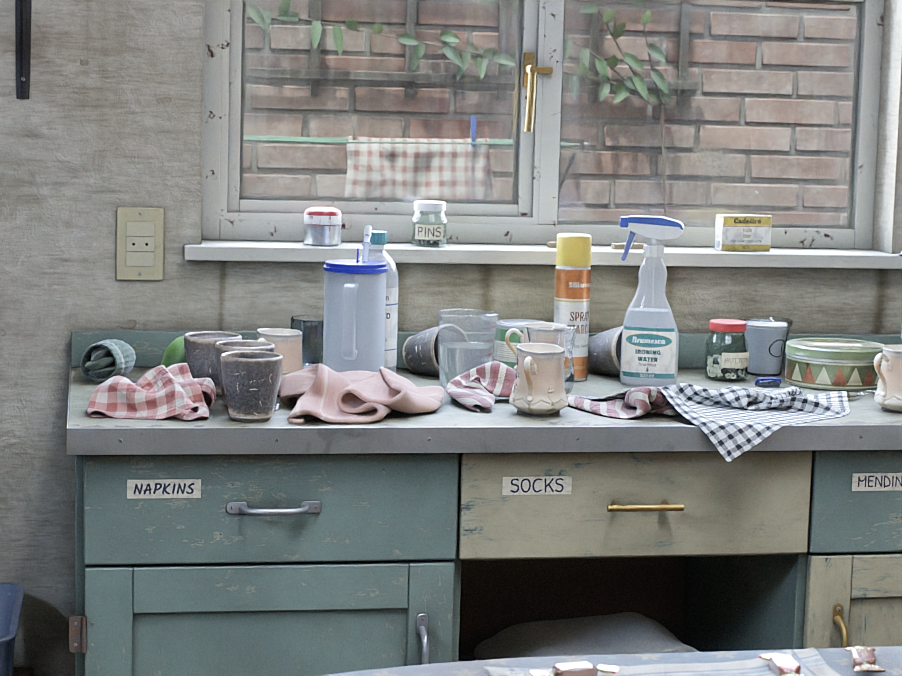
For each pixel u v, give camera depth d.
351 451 2.723
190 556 2.726
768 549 2.880
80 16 3.166
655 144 5.018
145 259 3.226
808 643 2.911
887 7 3.496
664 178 4.994
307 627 2.776
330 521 2.756
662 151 4.987
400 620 2.799
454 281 3.332
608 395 3.075
